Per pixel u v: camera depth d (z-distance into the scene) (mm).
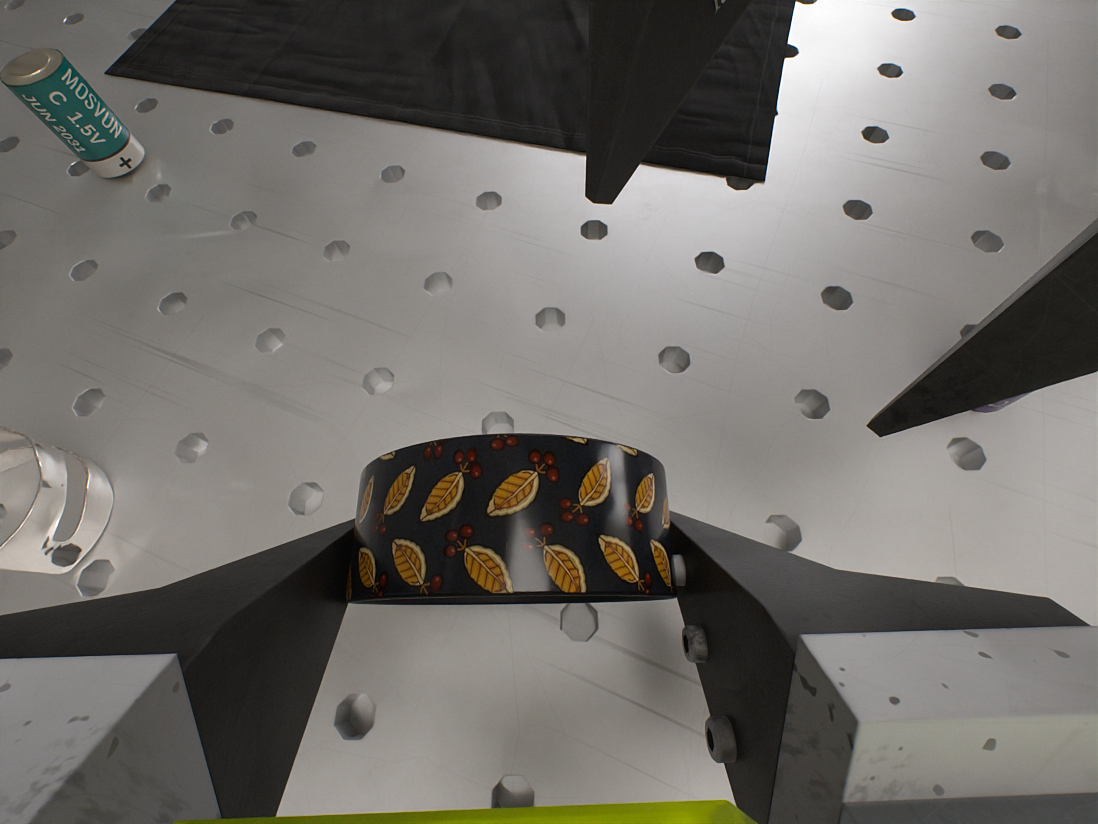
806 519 174
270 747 74
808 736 55
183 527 183
